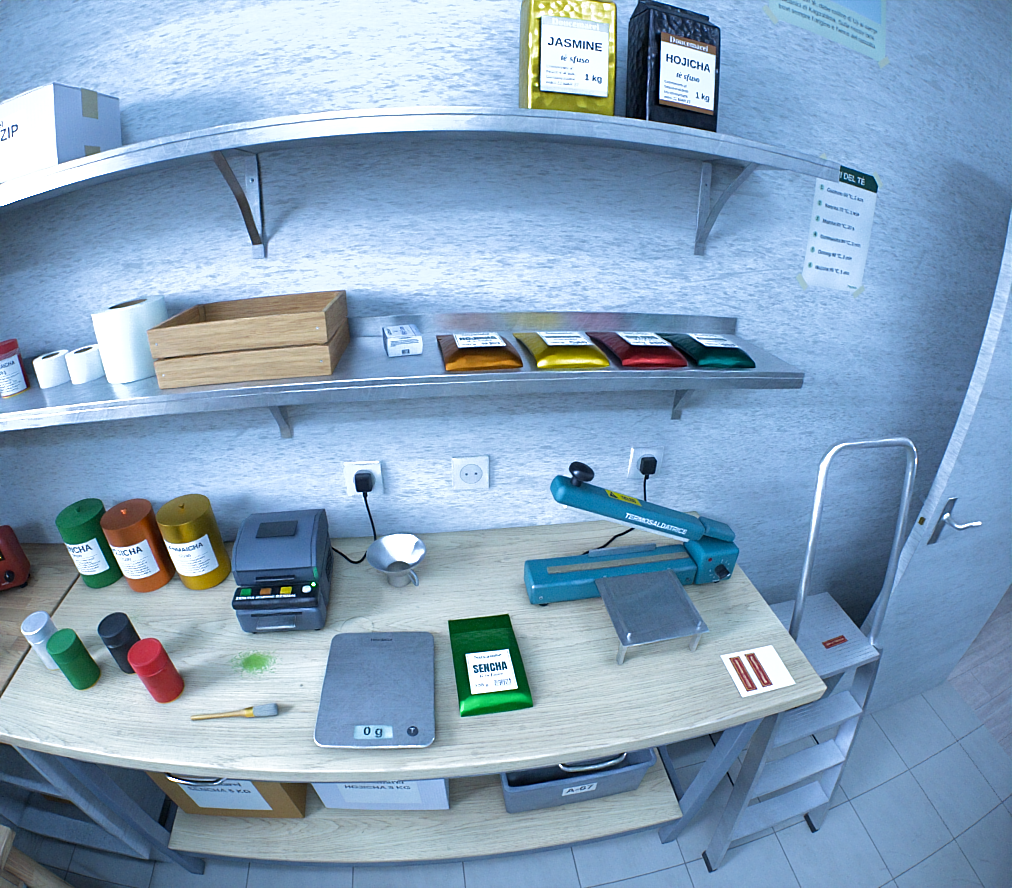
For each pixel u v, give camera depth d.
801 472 1.268
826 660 0.986
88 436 0.928
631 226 0.902
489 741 0.697
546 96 0.642
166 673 0.684
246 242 0.813
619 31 0.712
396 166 0.794
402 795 1.073
